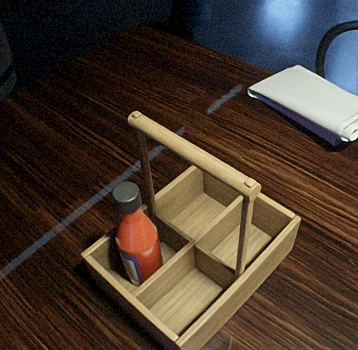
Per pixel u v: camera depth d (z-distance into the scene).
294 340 0.426
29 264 0.518
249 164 0.623
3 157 0.673
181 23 2.864
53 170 0.641
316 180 0.592
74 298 0.481
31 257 0.526
